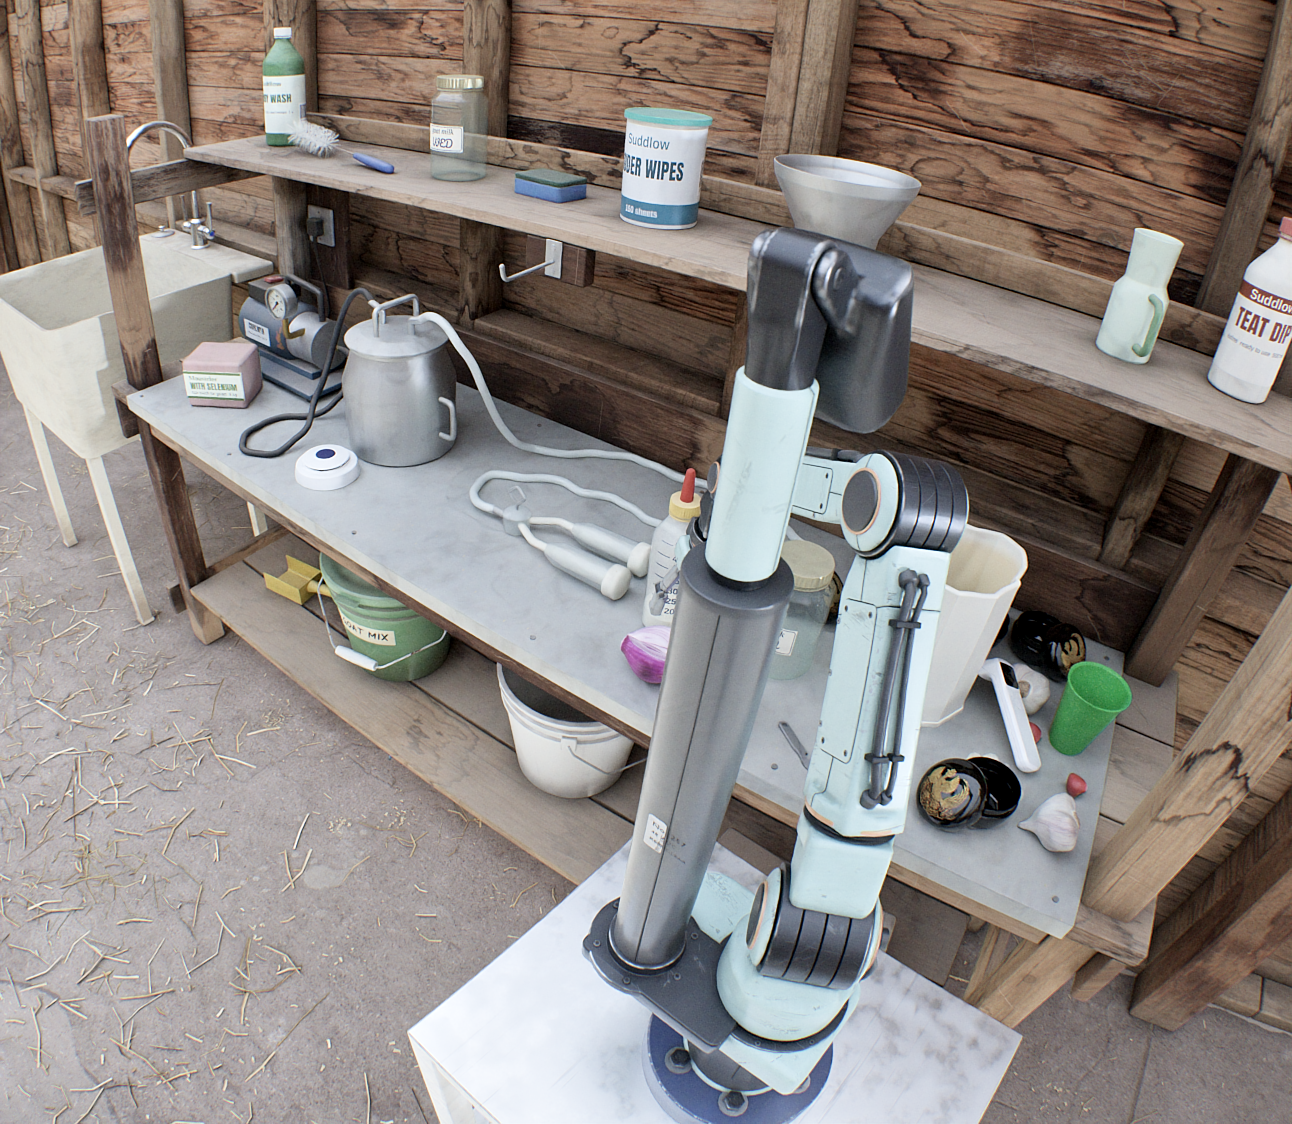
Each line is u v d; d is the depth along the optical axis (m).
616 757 1.349
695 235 1.034
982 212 1.036
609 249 0.990
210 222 1.913
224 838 1.434
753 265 0.289
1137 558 1.000
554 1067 0.607
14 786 1.438
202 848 1.405
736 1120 0.535
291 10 1.560
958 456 1.199
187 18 1.904
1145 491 0.957
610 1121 0.565
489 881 1.428
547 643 1.009
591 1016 0.654
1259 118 0.712
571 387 1.455
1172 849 0.605
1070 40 0.871
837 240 0.316
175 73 1.961
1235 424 0.663
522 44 1.355
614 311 1.479
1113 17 0.827
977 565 0.933
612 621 1.054
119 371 1.650
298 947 1.257
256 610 1.755
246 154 1.420
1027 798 0.812
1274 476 0.786
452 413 1.304
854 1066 0.609
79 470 2.519
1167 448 0.919
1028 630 1.052
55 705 1.653
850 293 0.292
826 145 1.075
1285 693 0.501
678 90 1.227
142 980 1.141
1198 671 1.067
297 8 1.570
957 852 0.753
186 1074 1.011
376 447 1.320
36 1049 0.974
